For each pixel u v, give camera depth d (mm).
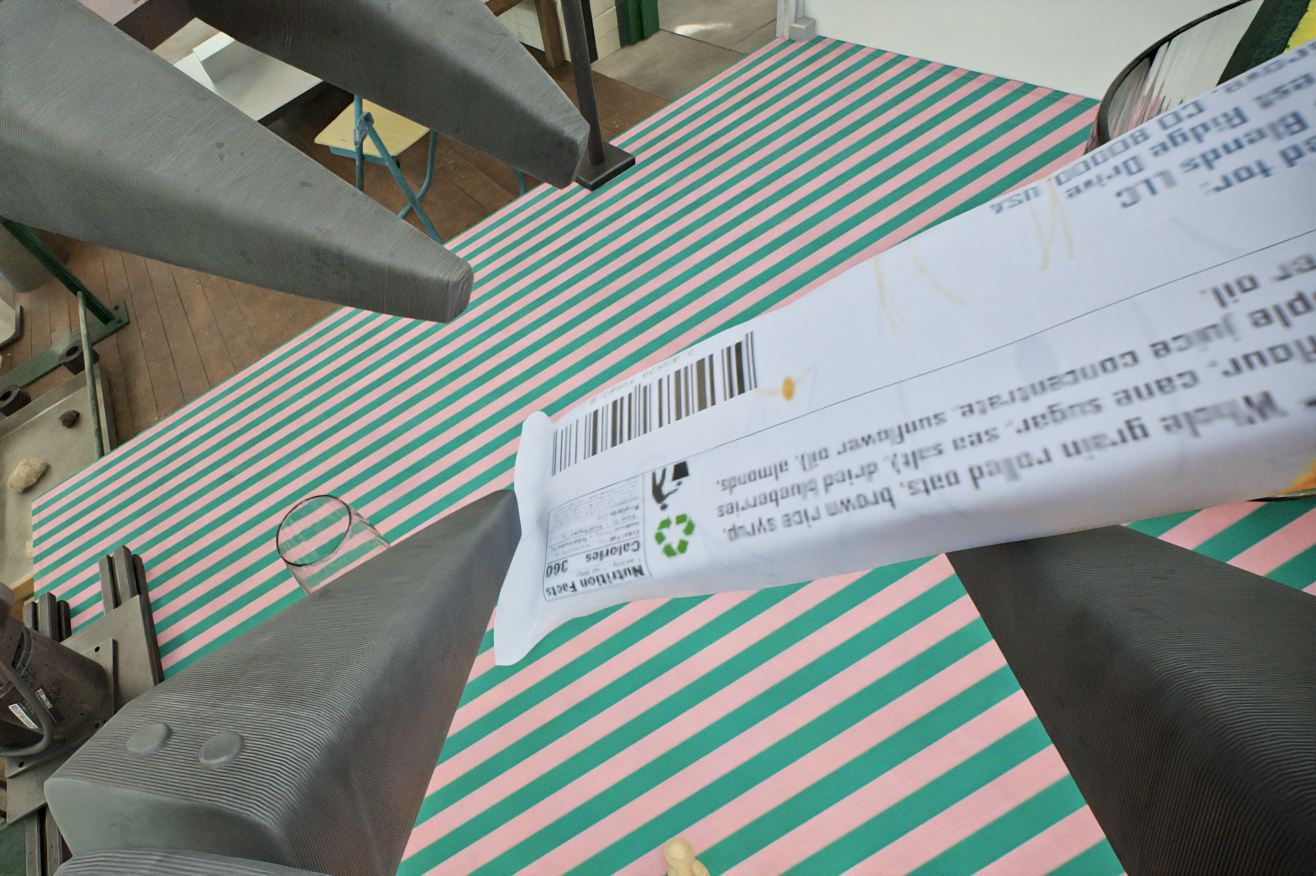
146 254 115
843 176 633
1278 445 62
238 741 67
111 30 104
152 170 97
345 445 667
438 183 2501
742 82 777
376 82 126
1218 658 57
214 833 62
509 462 581
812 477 93
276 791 62
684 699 423
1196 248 69
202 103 102
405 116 129
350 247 98
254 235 100
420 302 104
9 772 530
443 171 2538
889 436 86
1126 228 75
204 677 81
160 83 102
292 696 74
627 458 122
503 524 128
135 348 2609
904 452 84
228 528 659
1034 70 606
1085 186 80
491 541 120
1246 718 51
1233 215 68
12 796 522
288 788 62
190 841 64
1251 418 62
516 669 473
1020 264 82
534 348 650
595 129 734
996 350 81
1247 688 54
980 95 629
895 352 90
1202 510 382
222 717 72
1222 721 52
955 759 358
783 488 95
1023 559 82
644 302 632
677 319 605
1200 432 64
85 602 672
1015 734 355
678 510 109
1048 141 570
